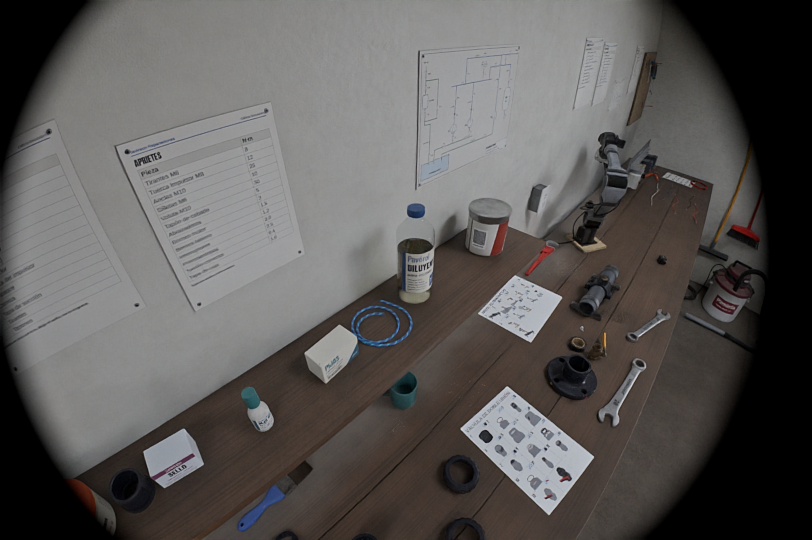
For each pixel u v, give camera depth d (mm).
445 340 1163
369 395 608
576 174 1683
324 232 660
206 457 519
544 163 1308
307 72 500
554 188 1516
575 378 952
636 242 1580
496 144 978
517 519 714
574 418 905
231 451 528
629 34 1495
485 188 1047
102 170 368
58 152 325
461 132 833
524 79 946
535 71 973
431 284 784
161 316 496
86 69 313
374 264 814
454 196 939
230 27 400
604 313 1220
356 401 600
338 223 676
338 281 748
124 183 392
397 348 691
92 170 360
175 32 361
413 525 722
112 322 443
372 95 603
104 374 462
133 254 433
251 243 555
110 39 317
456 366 1076
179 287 500
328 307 761
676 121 2186
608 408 907
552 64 1032
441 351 1126
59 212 348
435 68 679
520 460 826
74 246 374
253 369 662
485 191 1055
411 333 722
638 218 1762
